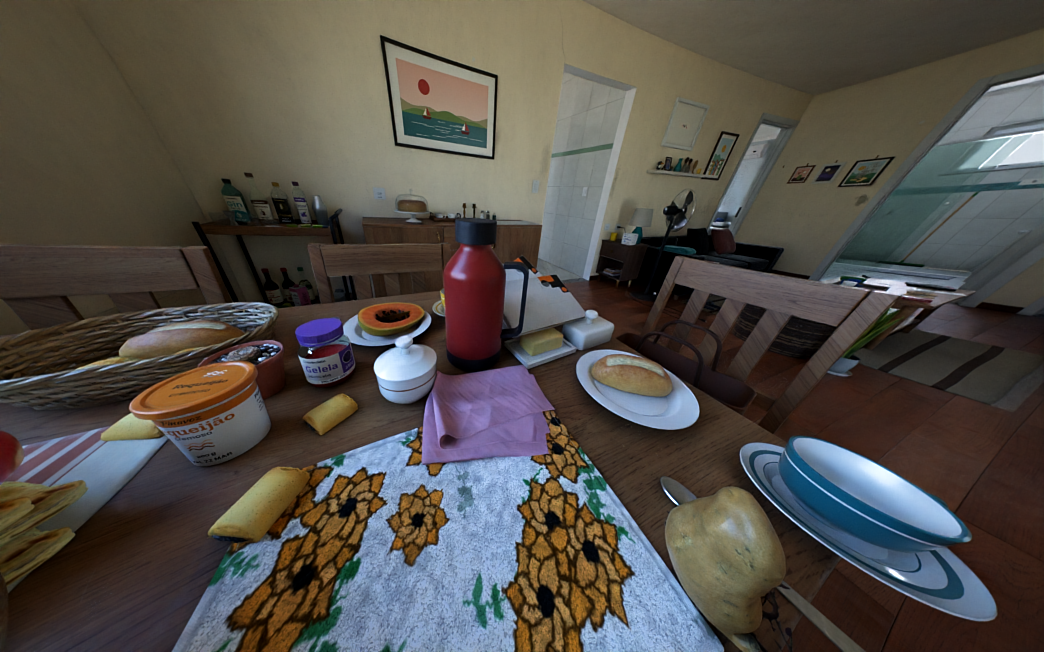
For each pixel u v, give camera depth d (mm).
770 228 4372
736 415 416
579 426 370
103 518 266
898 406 1629
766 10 2264
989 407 1710
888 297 591
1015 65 3089
